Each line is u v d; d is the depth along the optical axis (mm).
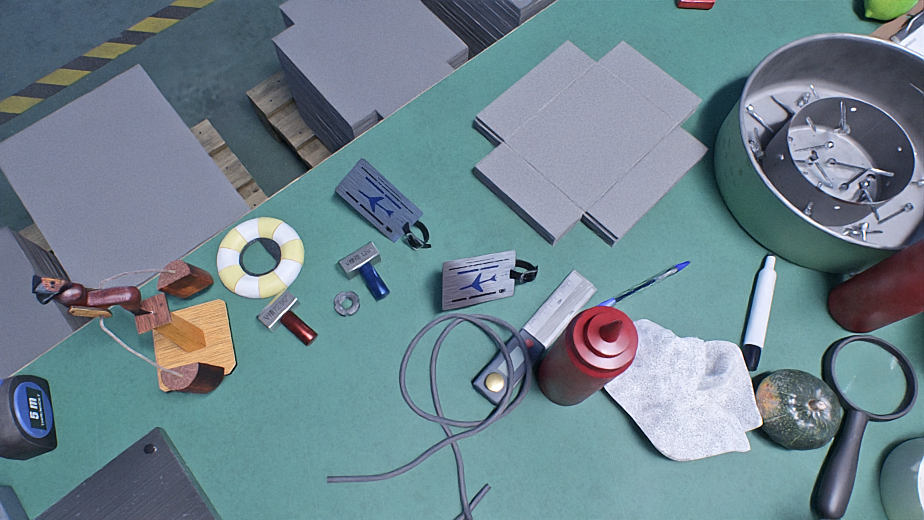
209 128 1525
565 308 629
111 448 583
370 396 601
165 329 544
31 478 573
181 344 586
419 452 581
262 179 1619
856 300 589
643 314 631
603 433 588
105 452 581
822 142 705
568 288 636
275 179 1619
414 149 704
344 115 1198
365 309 634
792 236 612
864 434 587
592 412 595
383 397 600
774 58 654
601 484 571
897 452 571
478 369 610
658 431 557
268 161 1639
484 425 580
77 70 1749
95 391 603
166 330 547
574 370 469
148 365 612
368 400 599
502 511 562
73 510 548
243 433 588
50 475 574
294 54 1253
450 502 565
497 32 1296
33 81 1736
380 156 701
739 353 592
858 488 569
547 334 618
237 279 629
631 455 580
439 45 1261
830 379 596
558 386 536
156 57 1767
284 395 601
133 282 1007
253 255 656
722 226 668
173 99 1713
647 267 651
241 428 590
